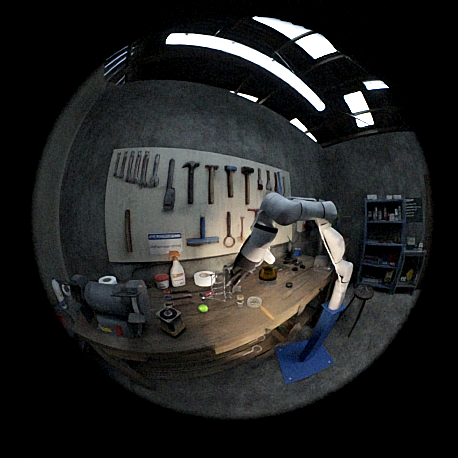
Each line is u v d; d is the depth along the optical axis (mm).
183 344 292
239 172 1115
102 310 201
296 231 1548
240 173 1120
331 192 2274
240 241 1118
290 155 1533
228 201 1064
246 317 488
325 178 2140
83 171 458
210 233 990
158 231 804
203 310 505
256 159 1237
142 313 275
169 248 835
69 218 391
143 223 751
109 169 594
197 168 937
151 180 759
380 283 895
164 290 657
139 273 730
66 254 334
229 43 209
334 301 500
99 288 239
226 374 487
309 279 776
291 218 305
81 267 436
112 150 596
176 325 338
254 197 1191
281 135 1470
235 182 1096
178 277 767
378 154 1045
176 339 311
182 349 264
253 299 622
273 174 1321
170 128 825
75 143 316
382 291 775
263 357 685
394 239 854
